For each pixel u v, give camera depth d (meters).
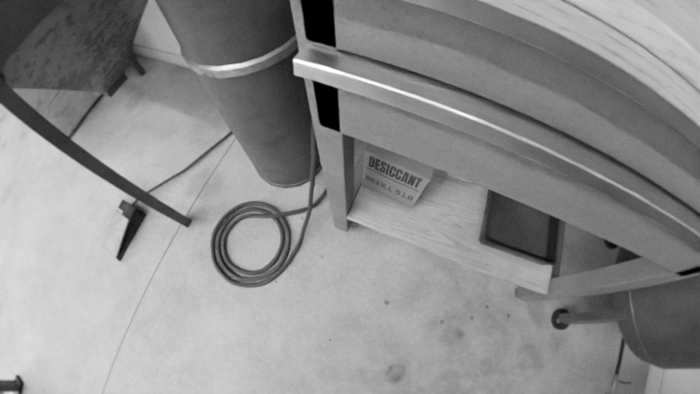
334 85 0.263
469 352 0.782
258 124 0.655
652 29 0.082
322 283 0.874
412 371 0.761
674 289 0.395
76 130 1.133
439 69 0.230
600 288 0.487
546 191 0.307
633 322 0.504
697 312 0.315
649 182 0.208
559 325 0.784
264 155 0.794
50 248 0.862
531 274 0.696
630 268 0.413
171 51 1.219
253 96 0.563
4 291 0.736
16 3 0.202
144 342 0.756
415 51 0.224
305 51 0.261
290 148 0.791
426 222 0.759
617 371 0.601
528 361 0.758
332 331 0.812
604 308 0.816
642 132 0.172
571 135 0.220
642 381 0.664
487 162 0.313
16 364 0.599
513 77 0.202
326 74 0.256
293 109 0.666
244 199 0.990
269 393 0.723
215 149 1.078
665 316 0.406
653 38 0.085
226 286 0.859
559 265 0.723
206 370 0.739
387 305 0.848
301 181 1.000
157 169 1.037
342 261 0.906
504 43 0.181
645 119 0.162
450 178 0.817
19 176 1.009
